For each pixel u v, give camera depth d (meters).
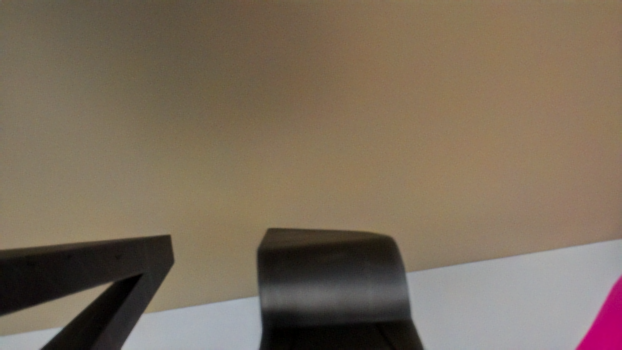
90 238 0.137
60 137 0.088
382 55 0.079
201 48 0.071
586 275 0.236
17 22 0.062
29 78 0.072
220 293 0.230
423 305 0.237
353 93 0.088
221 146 0.099
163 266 0.121
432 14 0.071
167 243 0.124
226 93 0.082
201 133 0.093
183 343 0.240
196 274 0.191
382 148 0.110
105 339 0.092
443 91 0.091
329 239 0.060
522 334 0.225
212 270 0.189
